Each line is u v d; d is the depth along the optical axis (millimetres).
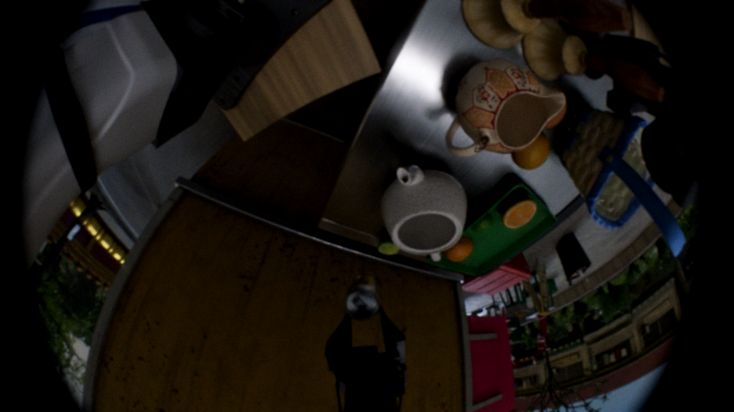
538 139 181
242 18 69
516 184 232
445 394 352
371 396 138
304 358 323
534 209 251
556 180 238
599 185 114
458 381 386
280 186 576
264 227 473
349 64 166
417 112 211
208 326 275
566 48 76
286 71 172
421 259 445
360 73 172
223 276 353
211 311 296
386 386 153
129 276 221
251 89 186
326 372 319
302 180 630
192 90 71
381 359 172
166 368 173
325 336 371
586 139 137
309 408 254
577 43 64
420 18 133
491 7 88
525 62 135
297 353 324
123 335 147
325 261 490
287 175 616
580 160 149
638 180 56
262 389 247
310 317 385
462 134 222
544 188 256
